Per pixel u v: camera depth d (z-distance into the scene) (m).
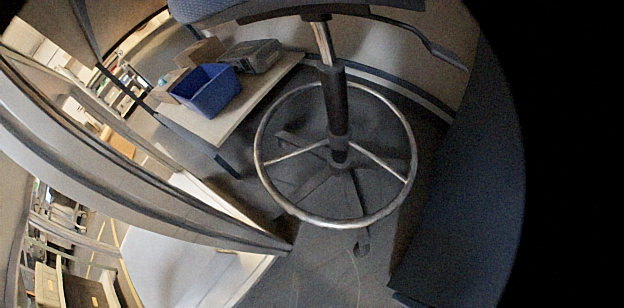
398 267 0.307
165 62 1.054
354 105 0.634
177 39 0.986
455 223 0.113
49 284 0.290
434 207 0.243
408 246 0.335
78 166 0.072
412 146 0.252
